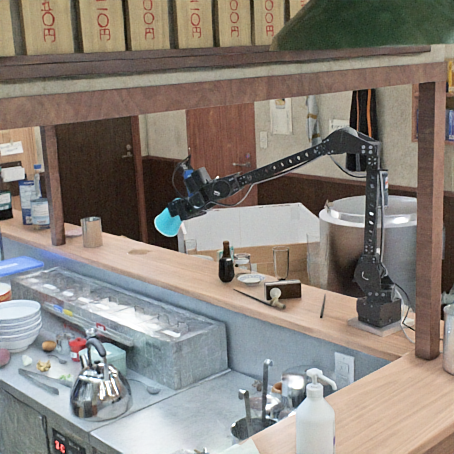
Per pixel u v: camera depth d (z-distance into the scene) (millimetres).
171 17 1248
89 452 2243
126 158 6558
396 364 1971
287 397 2142
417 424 1660
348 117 4954
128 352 2600
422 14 787
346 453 1556
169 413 2292
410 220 3584
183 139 6243
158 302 2798
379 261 2172
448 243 4587
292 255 4269
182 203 2395
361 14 792
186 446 2098
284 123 5373
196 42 1269
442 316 4722
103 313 2706
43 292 2979
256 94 1400
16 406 2551
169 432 2179
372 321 2199
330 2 824
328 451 1487
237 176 2291
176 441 2127
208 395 2400
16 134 4760
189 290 2660
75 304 2817
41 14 1068
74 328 2847
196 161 6176
